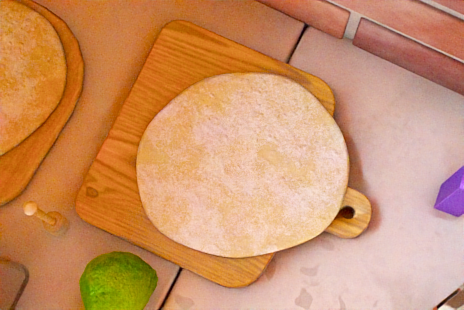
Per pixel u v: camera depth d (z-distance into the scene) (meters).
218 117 0.766
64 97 0.788
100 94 0.800
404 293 0.749
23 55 0.792
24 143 0.779
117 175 0.762
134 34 0.814
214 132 0.762
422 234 0.761
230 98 0.770
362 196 0.752
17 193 0.771
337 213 0.749
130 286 0.697
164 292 0.755
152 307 0.751
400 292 0.749
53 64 0.788
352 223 0.747
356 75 0.799
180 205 0.747
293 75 0.781
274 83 0.772
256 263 0.740
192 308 0.750
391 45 0.762
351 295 0.750
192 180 0.752
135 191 0.758
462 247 0.758
